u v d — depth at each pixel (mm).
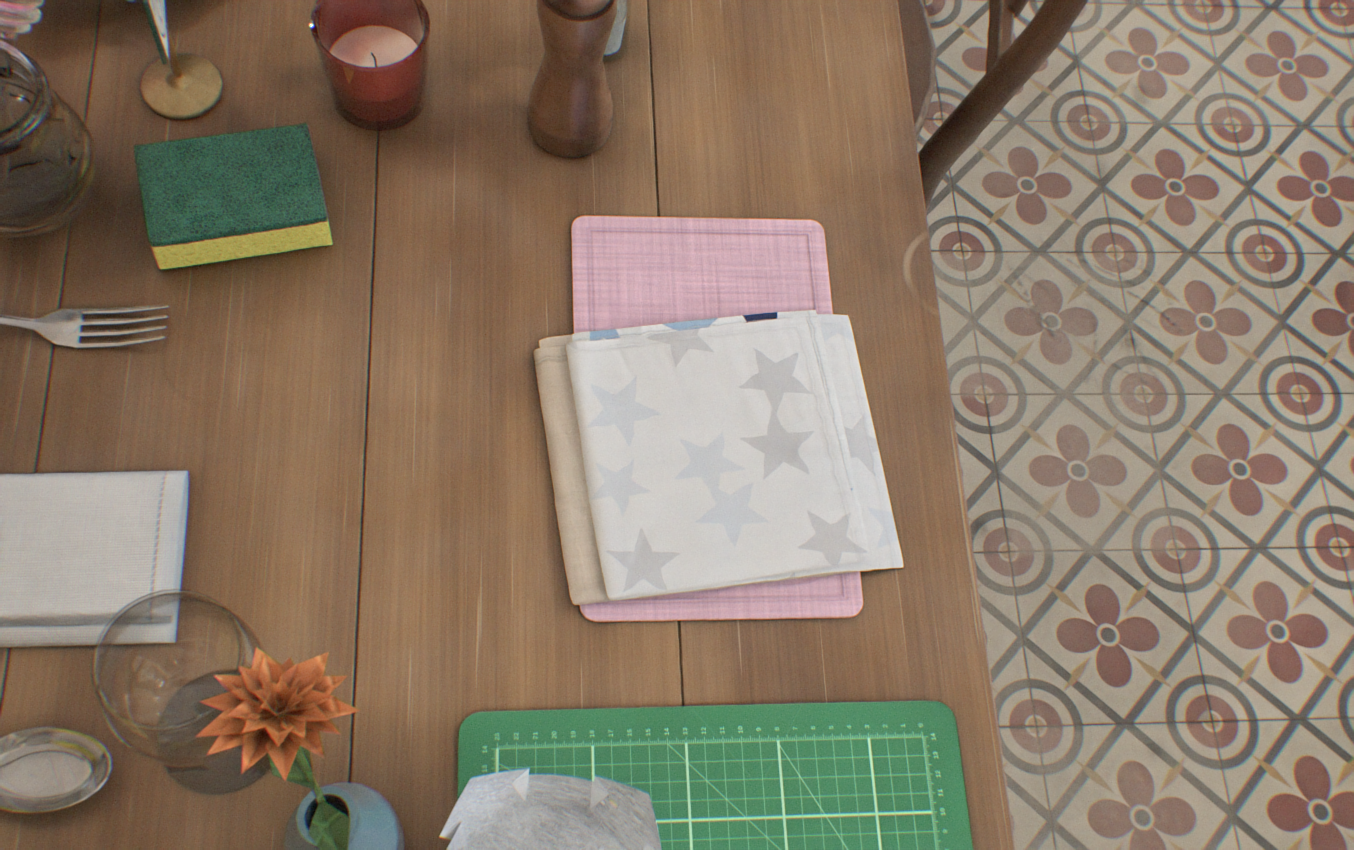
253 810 746
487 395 858
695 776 776
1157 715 1616
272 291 870
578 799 754
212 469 819
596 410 848
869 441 871
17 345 836
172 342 848
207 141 871
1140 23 2035
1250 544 1717
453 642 794
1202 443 1767
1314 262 1898
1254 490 1748
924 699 812
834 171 954
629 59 972
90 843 730
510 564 816
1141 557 1694
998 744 806
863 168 958
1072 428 1755
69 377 832
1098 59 1999
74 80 914
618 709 786
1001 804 792
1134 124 1960
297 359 853
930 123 1921
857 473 858
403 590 803
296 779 601
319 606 793
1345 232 1924
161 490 801
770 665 809
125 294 858
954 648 826
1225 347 1828
